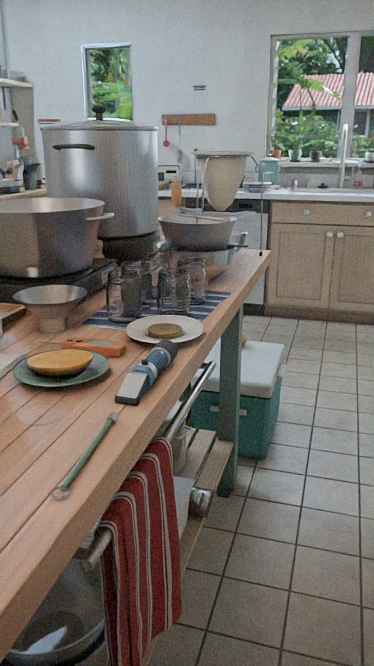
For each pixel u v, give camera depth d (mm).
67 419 716
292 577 1630
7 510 539
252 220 3714
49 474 598
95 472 601
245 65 4036
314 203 3645
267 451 2276
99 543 639
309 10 3802
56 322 1037
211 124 4239
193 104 4233
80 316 1139
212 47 4061
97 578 1178
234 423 1928
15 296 1030
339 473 2140
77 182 1473
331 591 1577
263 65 4001
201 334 1031
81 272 1249
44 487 575
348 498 1989
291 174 4177
